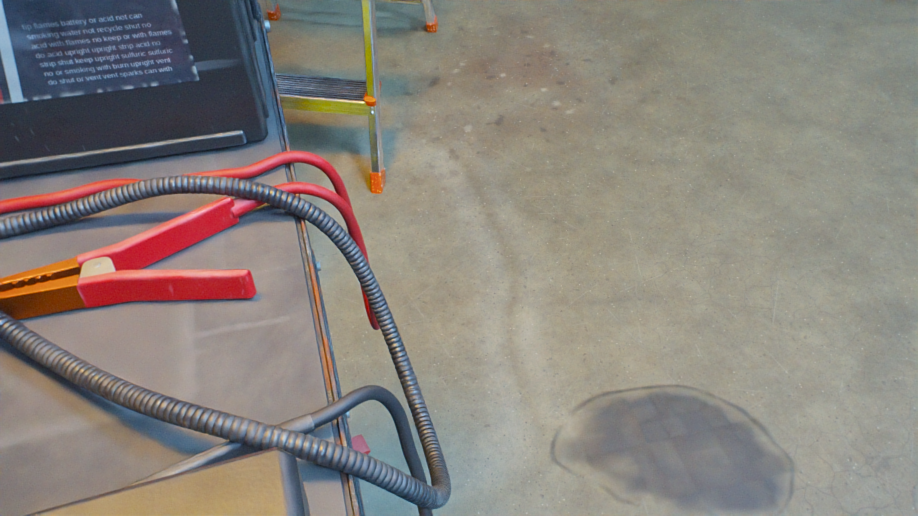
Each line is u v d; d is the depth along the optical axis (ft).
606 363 4.713
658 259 5.272
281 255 1.821
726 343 4.798
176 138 2.031
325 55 7.005
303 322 1.686
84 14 1.786
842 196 5.637
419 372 4.696
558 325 4.913
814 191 5.679
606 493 4.163
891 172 5.790
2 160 1.974
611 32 7.149
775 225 5.461
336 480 1.438
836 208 5.558
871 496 4.146
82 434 1.520
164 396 1.429
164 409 1.408
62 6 1.766
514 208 5.638
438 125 6.307
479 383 4.634
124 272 1.685
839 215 5.511
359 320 4.975
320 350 1.647
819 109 6.306
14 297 1.661
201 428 1.385
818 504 4.117
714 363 4.701
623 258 5.285
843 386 4.585
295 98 5.617
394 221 5.574
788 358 4.719
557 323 4.924
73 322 1.702
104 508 0.636
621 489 4.177
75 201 1.860
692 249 5.327
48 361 1.543
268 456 0.661
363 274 1.978
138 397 1.435
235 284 1.693
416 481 1.515
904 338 4.806
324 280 5.210
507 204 5.668
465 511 4.110
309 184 1.918
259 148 2.085
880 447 4.329
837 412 4.473
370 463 1.436
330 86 5.695
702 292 5.071
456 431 4.423
